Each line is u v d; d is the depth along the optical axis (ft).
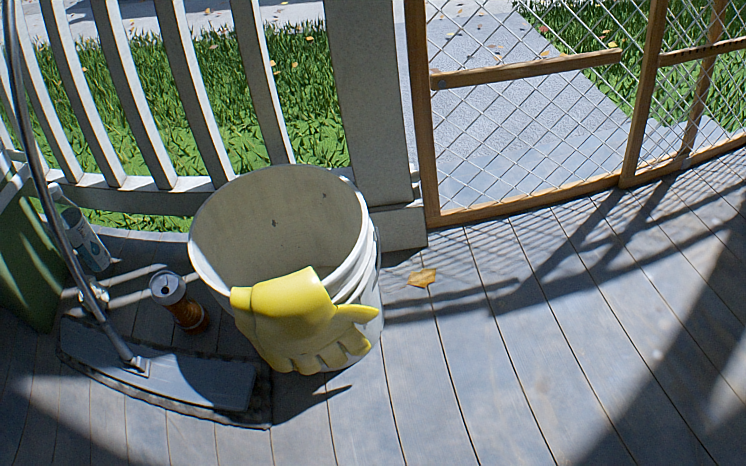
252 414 0.931
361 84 1.765
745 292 1.633
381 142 1.884
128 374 0.772
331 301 1.102
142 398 0.694
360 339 1.231
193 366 1.041
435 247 2.128
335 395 1.178
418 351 1.474
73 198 1.482
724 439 0.823
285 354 1.013
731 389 1.092
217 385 0.995
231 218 1.513
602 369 1.359
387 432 1.034
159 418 0.642
